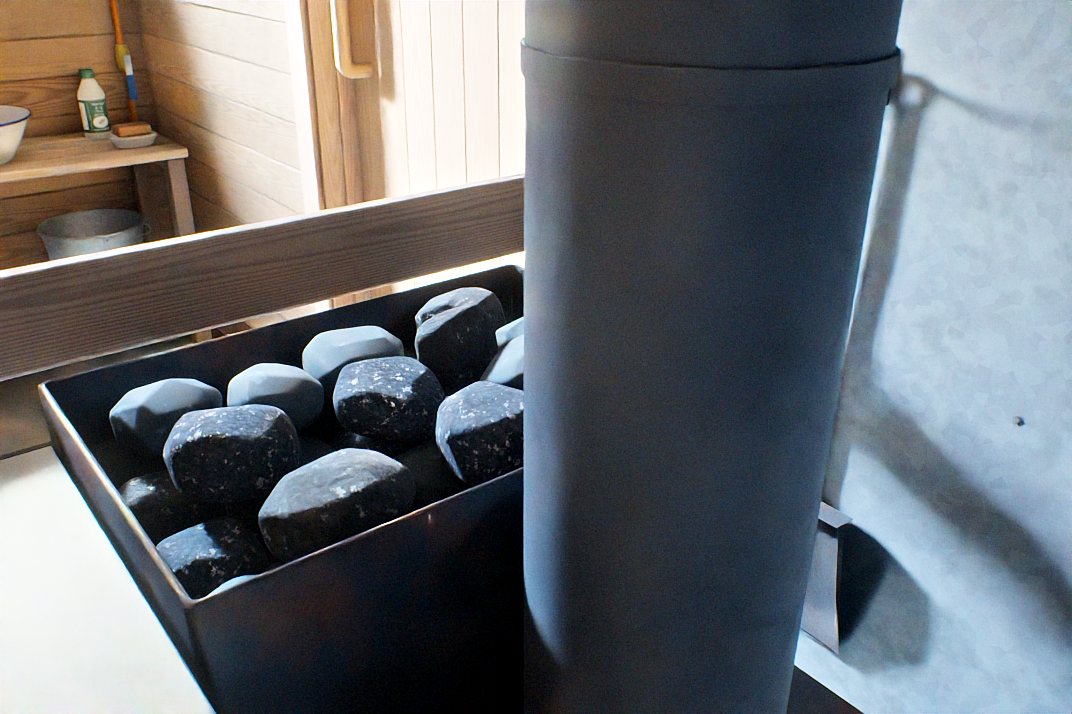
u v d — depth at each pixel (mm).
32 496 590
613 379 384
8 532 556
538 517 452
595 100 343
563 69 347
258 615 472
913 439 890
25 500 586
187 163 2445
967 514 865
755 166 336
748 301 359
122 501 526
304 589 485
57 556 535
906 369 876
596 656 449
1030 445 800
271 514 525
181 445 576
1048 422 782
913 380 873
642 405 383
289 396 656
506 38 1384
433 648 562
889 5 337
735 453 388
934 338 845
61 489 597
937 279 827
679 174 339
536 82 365
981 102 756
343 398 649
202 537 569
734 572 416
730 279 354
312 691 513
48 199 2460
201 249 808
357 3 1697
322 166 1810
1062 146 717
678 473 392
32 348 750
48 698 439
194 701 437
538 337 413
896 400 893
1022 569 836
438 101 1571
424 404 654
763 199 342
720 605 423
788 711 692
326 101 1768
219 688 473
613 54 332
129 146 2270
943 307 830
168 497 606
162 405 639
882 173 843
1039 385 780
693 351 368
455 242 974
